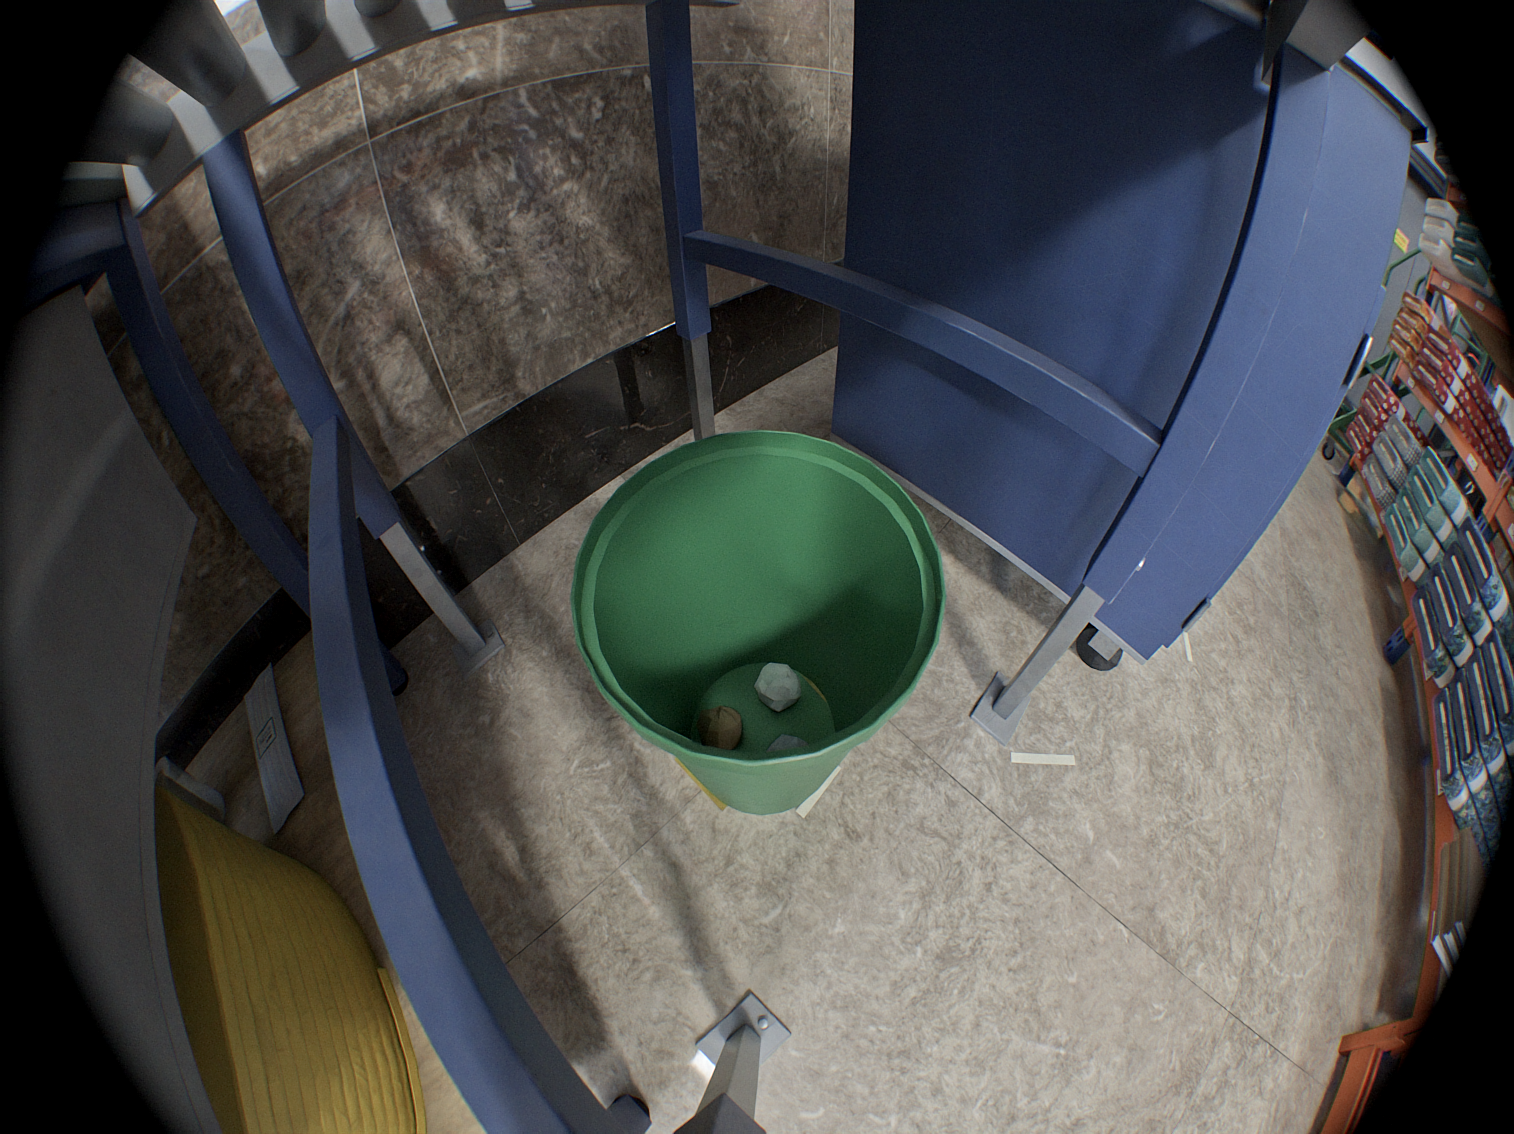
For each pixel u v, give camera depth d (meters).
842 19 0.541
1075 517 0.451
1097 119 0.216
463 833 0.454
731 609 0.518
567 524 0.757
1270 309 0.132
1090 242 0.290
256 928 0.126
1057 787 0.473
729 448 0.401
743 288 0.802
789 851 0.459
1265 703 0.478
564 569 0.699
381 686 0.173
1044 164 0.279
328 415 0.304
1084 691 0.546
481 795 0.485
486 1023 0.087
